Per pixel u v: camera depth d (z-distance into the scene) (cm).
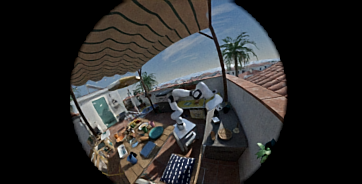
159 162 88.3
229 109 99.7
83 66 47.1
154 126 96.4
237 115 82.7
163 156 100.0
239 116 74.3
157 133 76.1
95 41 30.3
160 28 62.7
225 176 41.8
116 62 95.8
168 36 94.1
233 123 71.8
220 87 195.3
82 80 64.6
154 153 50.4
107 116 279.4
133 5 23.0
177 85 268.3
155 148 56.3
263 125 25.1
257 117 33.3
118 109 350.0
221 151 55.2
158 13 42.8
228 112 95.9
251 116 42.8
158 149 54.6
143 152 50.6
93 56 44.0
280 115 12.1
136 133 87.0
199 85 57.5
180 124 106.2
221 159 63.1
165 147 120.9
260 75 104.9
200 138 120.2
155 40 85.8
